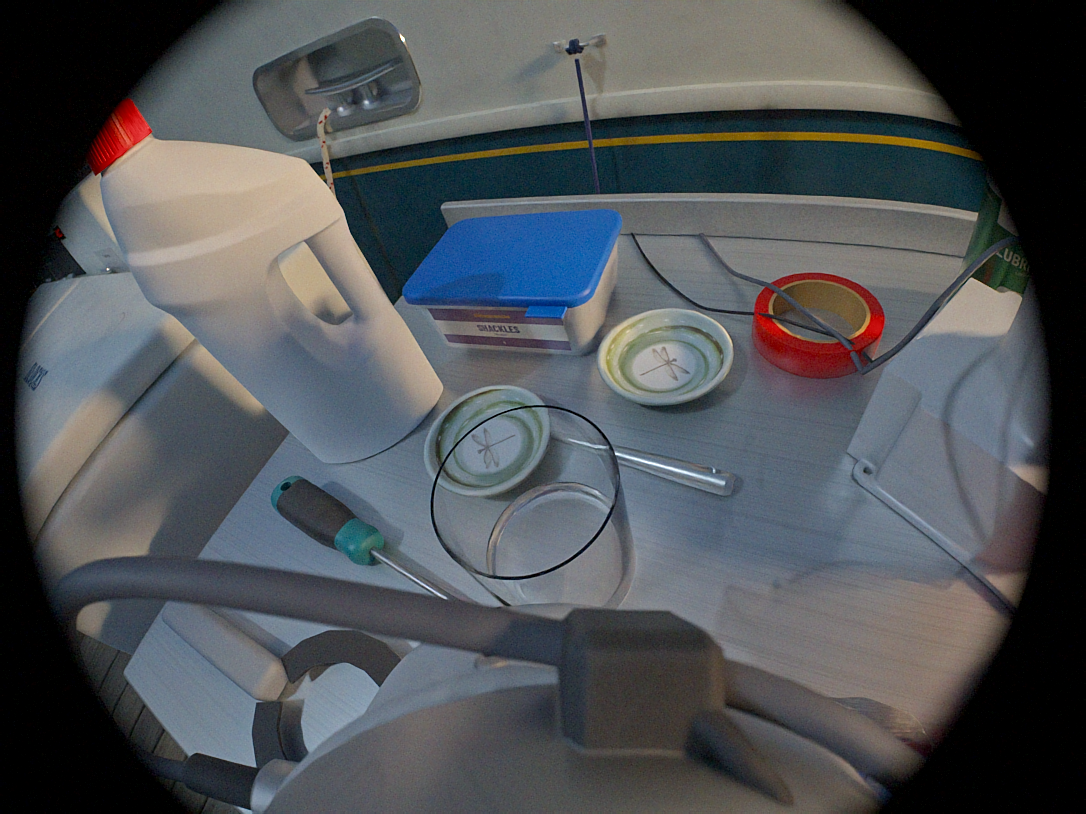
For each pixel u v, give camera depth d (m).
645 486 0.289
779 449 0.280
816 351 0.287
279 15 0.799
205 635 0.277
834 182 0.679
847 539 0.235
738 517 0.261
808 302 0.341
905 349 0.211
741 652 0.218
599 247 0.343
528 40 0.701
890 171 0.624
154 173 0.194
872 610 0.211
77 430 0.384
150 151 0.193
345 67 0.951
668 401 0.296
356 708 0.248
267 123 1.062
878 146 0.605
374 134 0.962
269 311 0.258
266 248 0.236
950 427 0.181
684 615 0.236
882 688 0.188
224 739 0.251
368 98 0.957
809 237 0.389
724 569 0.245
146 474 0.446
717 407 0.311
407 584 0.290
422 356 0.362
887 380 0.211
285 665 0.261
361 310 0.310
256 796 0.058
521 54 0.724
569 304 0.319
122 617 0.433
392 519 0.325
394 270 1.342
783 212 0.382
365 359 0.315
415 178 1.035
